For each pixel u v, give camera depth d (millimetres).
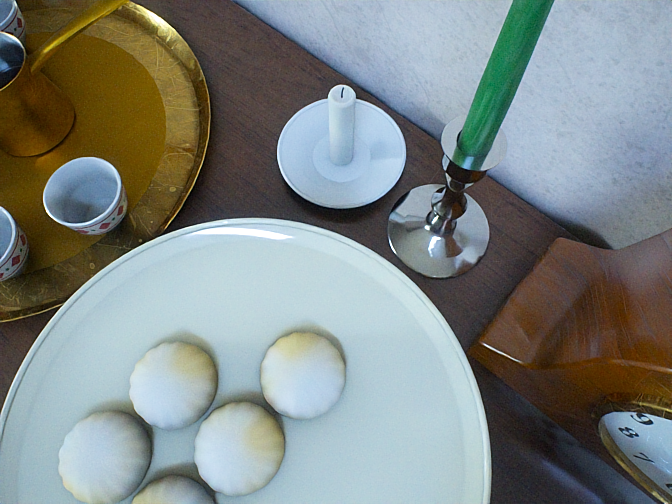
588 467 401
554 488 396
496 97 286
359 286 342
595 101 372
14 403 311
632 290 309
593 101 373
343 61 549
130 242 467
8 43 457
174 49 542
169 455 305
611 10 314
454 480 300
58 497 296
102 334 331
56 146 504
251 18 566
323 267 347
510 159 483
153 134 508
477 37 403
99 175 458
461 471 301
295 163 486
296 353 304
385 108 522
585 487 396
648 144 367
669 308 268
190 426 311
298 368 300
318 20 525
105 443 286
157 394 295
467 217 468
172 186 488
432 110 508
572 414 363
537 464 402
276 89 531
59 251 464
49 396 317
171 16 567
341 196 473
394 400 316
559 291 384
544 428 412
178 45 537
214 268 347
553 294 384
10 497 294
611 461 378
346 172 490
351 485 299
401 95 525
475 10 385
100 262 460
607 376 287
